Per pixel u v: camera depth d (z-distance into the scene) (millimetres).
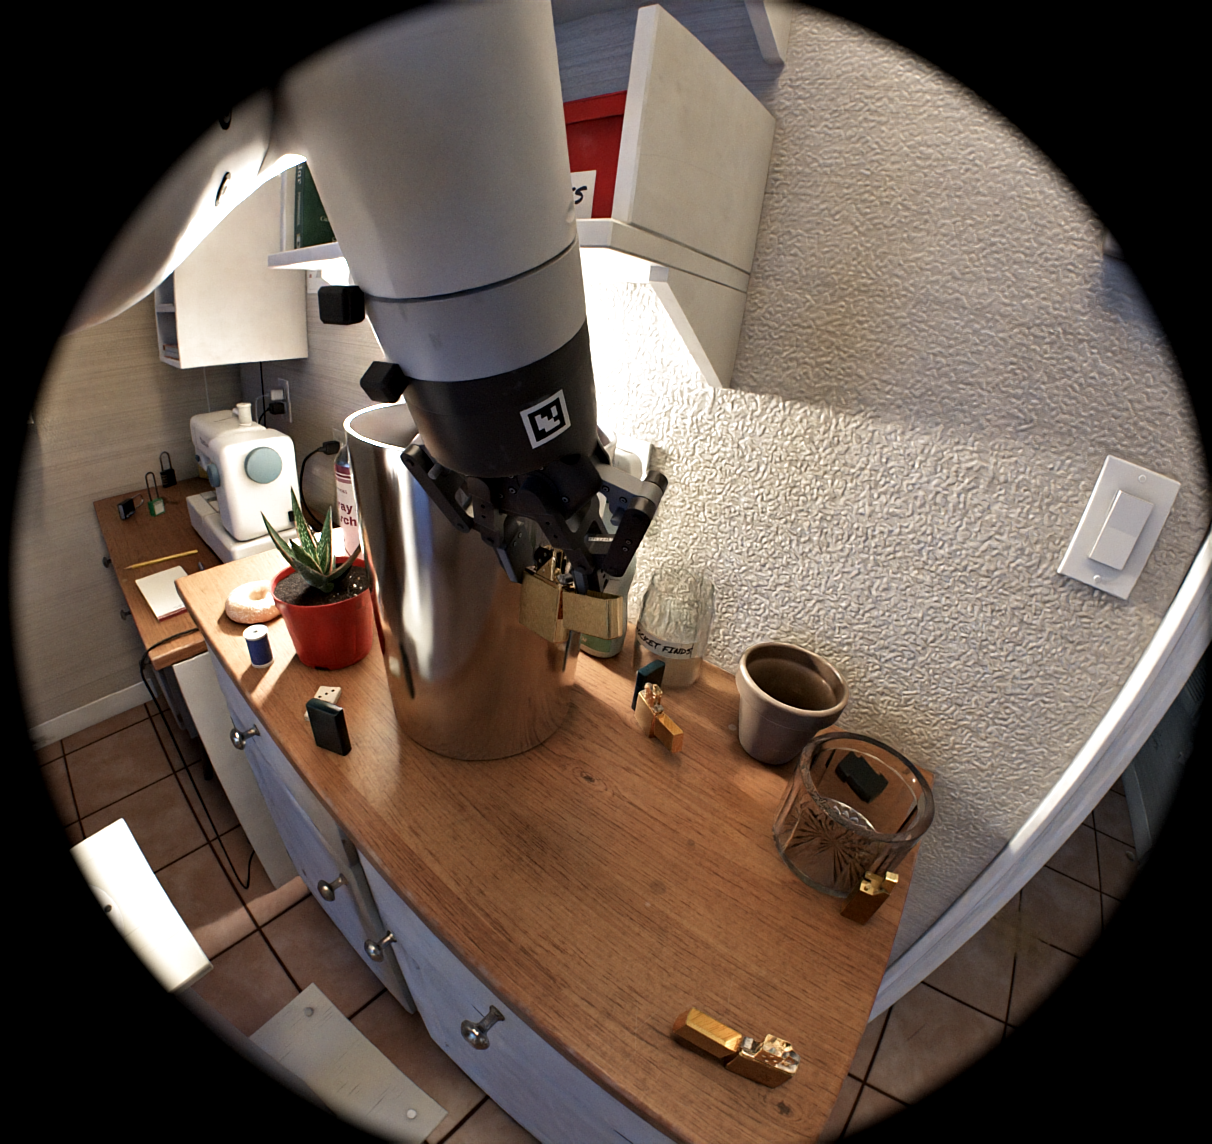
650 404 603
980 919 518
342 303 133
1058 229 310
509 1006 301
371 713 507
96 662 1325
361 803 411
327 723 435
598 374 634
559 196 128
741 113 364
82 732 1308
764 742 494
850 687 559
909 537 473
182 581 663
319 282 968
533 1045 362
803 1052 273
